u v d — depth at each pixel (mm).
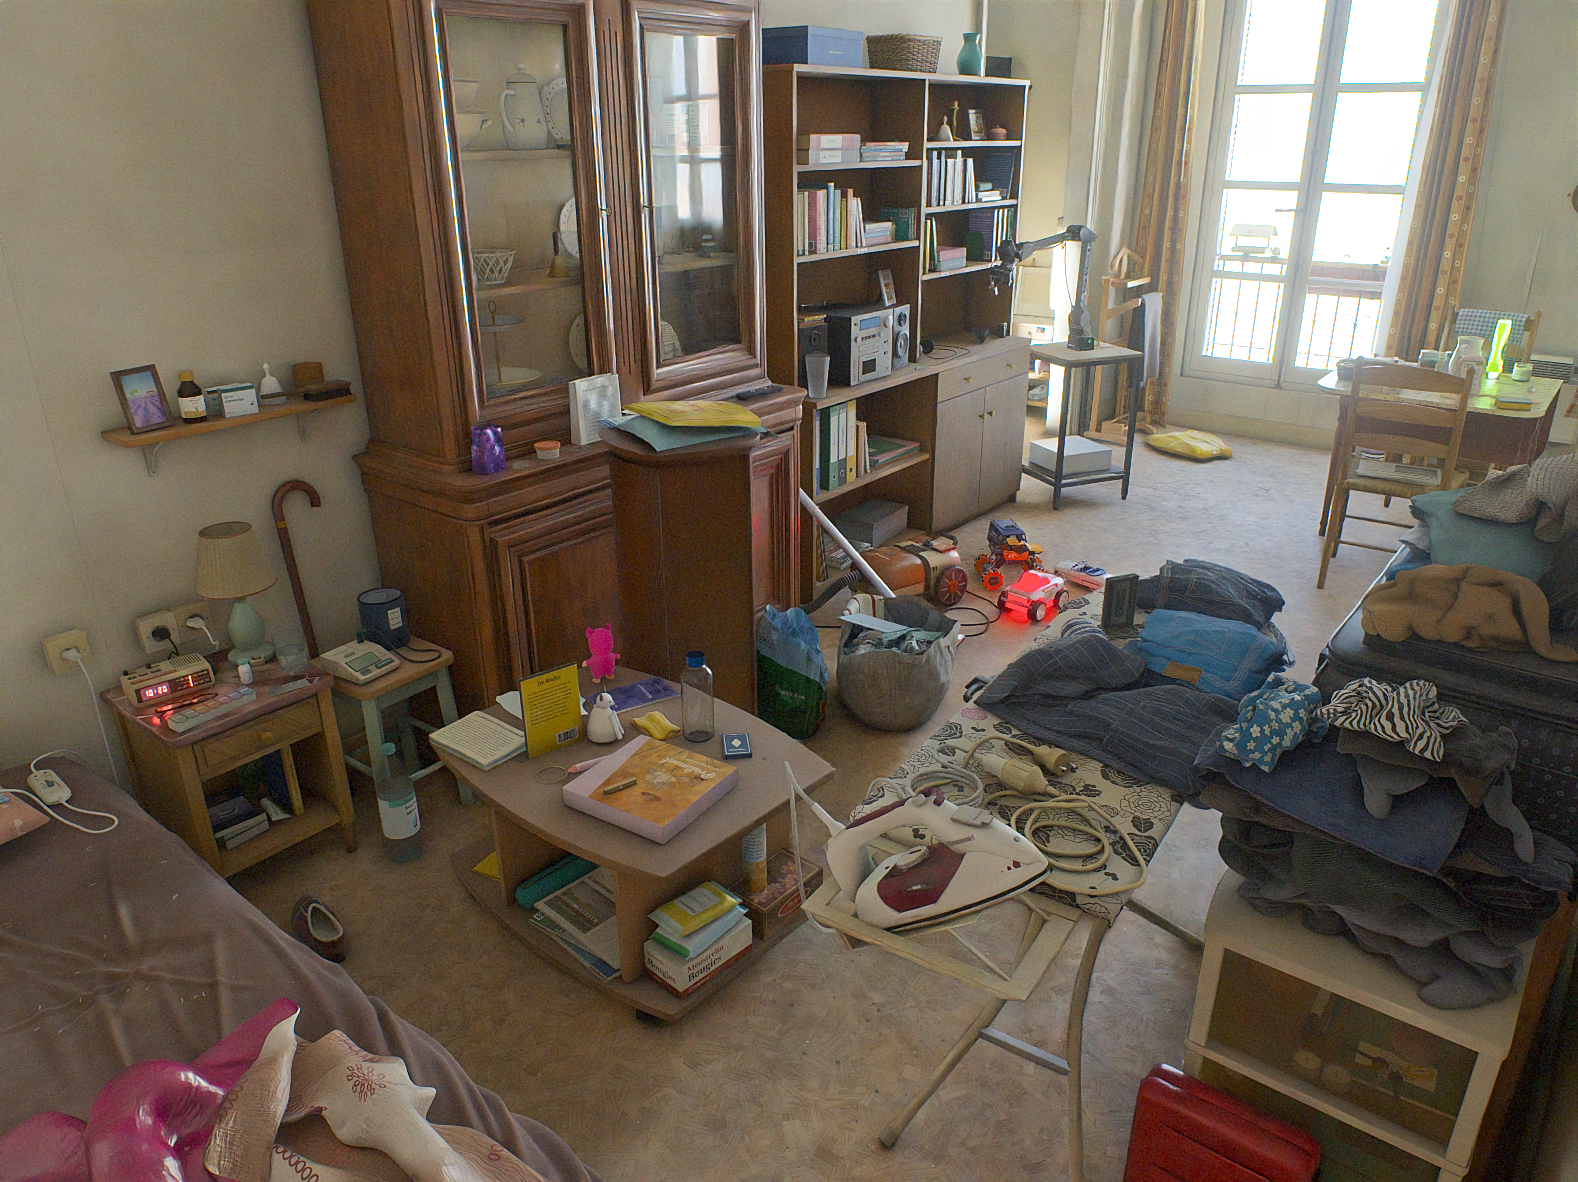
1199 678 1800
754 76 3254
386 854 2784
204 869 2064
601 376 3036
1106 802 1609
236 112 2499
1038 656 1871
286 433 2777
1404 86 5518
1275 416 6393
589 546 3041
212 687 2559
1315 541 4856
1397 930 1432
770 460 3569
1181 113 5965
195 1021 1680
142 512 2545
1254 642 1832
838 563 4356
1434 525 1768
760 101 3299
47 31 2176
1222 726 1646
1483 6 5031
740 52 3195
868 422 4785
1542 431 4554
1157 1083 1624
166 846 2092
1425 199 5385
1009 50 6711
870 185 4418
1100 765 1702
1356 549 4760
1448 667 1576
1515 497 1709
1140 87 6229
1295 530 4991
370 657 2731
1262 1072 1579
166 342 2499
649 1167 1932
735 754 2394
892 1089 2089
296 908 2512
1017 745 1759
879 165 4038
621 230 2997
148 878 2001
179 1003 1715
